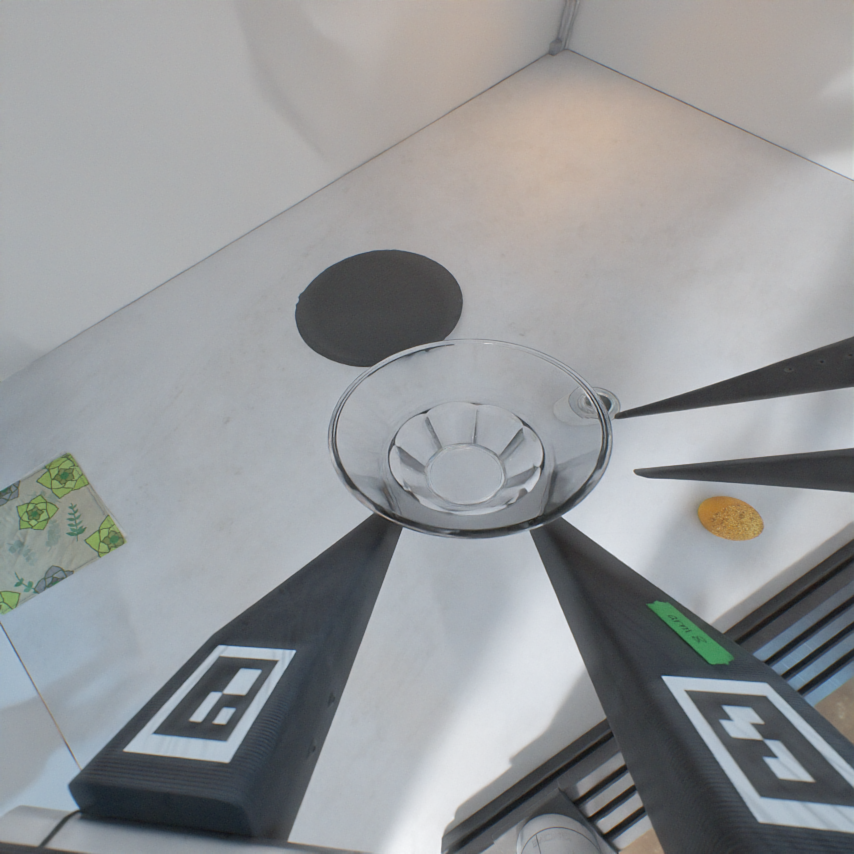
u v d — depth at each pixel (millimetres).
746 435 427
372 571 84
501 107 598
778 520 400
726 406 437
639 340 470
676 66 533
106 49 333
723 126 542
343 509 455
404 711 392
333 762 386
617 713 53
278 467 478
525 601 406
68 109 353
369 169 594
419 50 493
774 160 518
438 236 546
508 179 559
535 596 407
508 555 421
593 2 542
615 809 321
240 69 401
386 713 393
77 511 491
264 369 519
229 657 52
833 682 327
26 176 377
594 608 63
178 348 544
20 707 417
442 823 363
